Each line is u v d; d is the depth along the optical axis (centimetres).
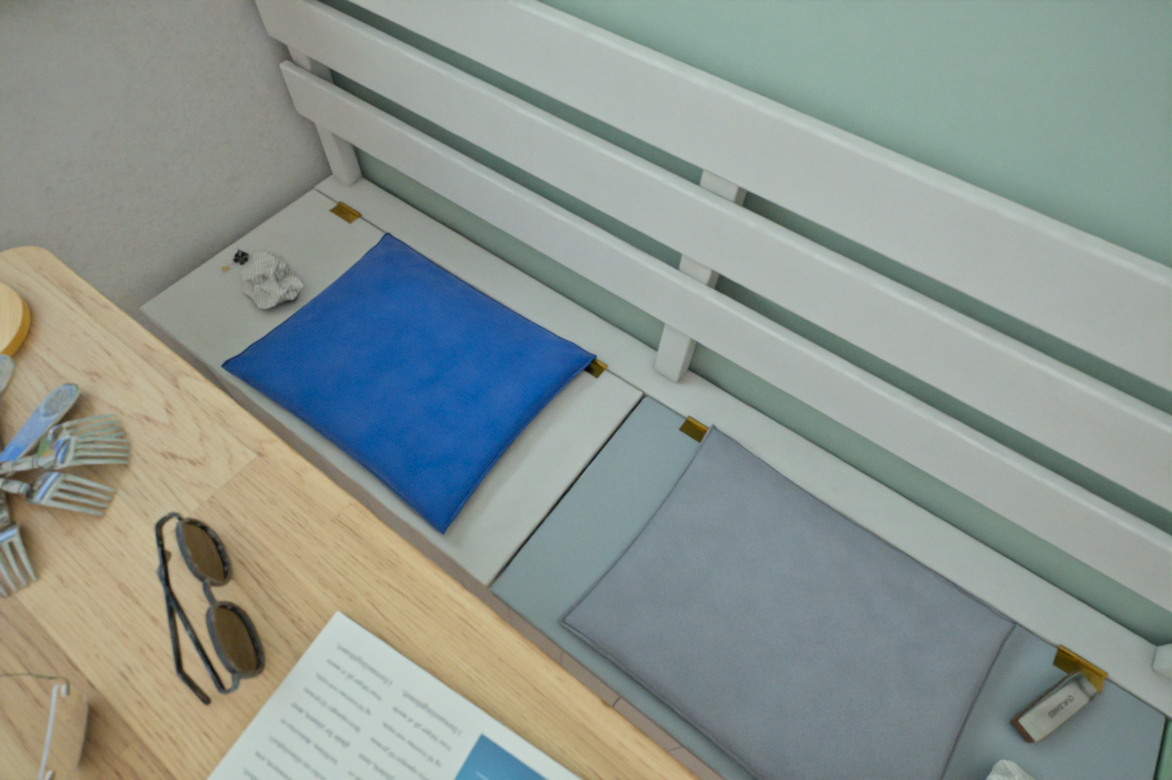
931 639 67.7
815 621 67.8
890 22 46.6
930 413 62.9
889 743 62.2
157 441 50.2
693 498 75.8
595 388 88.3
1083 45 40.9
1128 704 68.5
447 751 38.8
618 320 94.4
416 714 39.8
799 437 85.0
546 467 81.7
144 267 94.6
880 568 71.7
